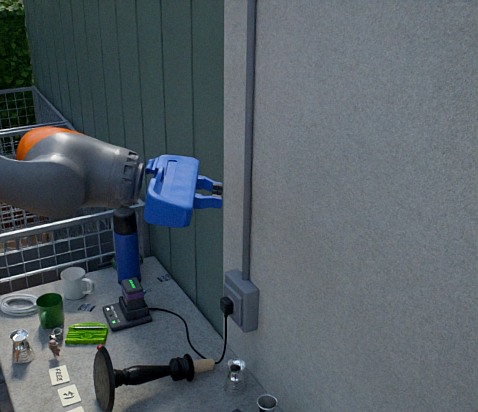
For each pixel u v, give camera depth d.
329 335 1.183
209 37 1.393
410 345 0.969
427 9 0.794
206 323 1.747
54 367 1.563
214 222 1.590
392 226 0.949
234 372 1.454
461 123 0.784
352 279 1.075
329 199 1.087
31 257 2.298
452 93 0.787
